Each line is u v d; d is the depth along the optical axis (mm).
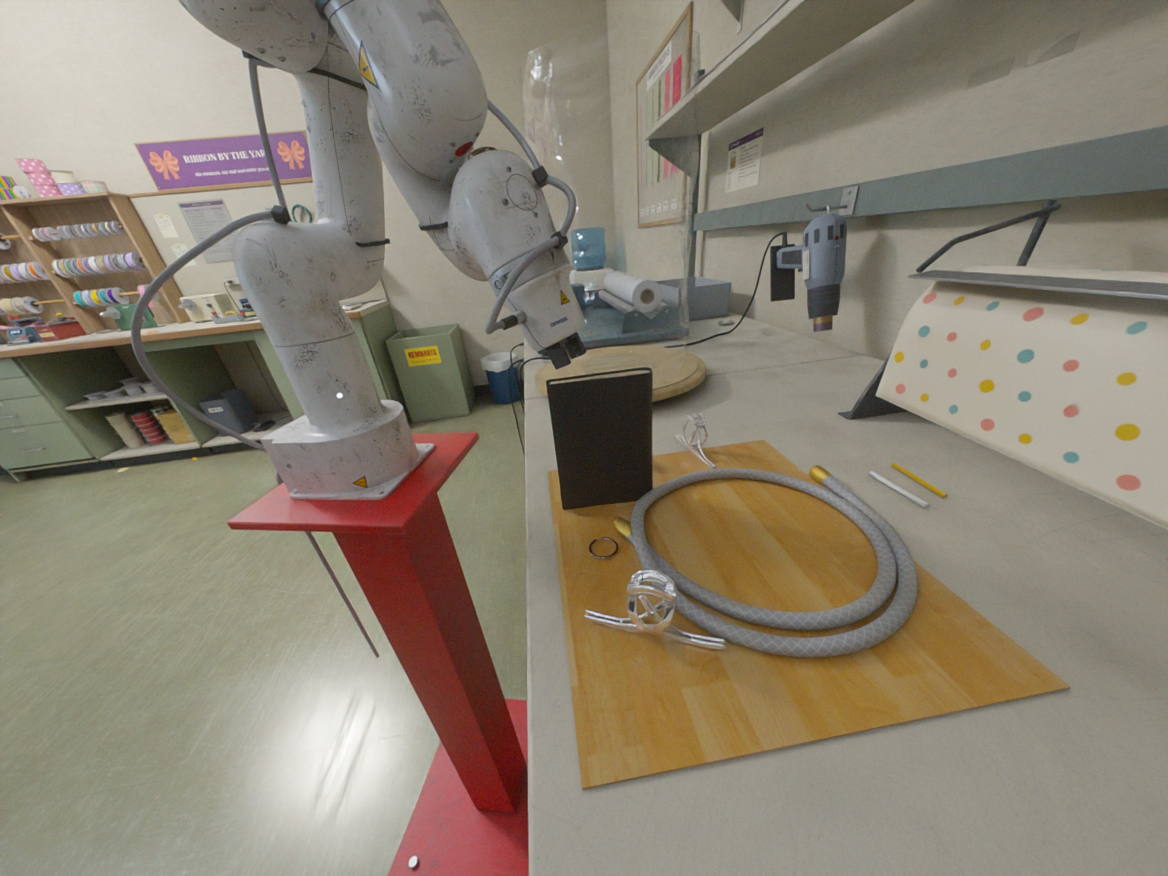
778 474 453
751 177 1211
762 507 423
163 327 2723
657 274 2218
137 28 2243
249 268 350
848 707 245
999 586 314
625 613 320
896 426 558
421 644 601
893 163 757
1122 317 329
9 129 2366
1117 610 287
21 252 2635
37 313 2808
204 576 1732
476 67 292
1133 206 469
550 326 349
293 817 942
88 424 2745
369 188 435
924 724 235
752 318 1320
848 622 287
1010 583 315
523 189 314
